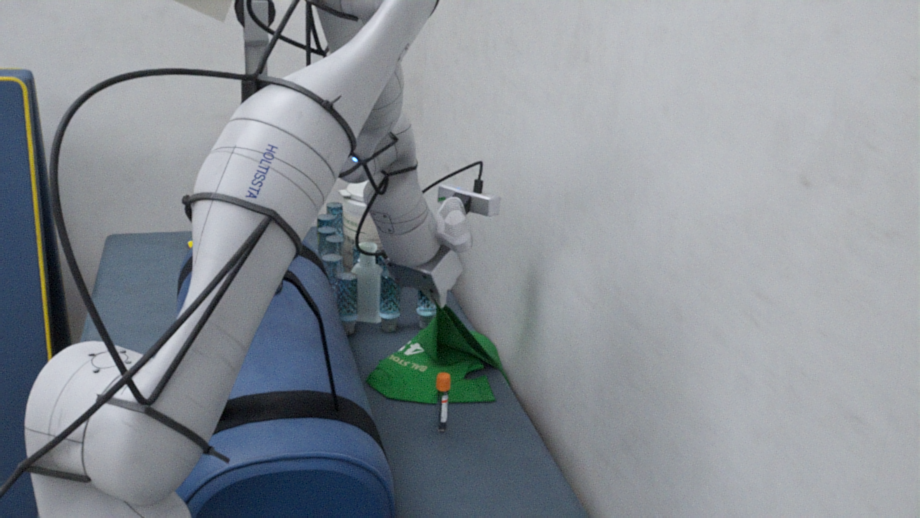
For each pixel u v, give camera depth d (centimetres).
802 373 72.6
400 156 108.5
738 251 80.7
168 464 60.2
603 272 108.9
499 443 116.8
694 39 86.3
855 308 66.3
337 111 69.6
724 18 81.2
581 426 117.8
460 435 118.1
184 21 177.6
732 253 81.6
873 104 63.5
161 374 59.5
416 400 125.1
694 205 87.7
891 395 63.1
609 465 109.8
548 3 122.2
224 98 184.8
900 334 62.0
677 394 92.7
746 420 80.7
